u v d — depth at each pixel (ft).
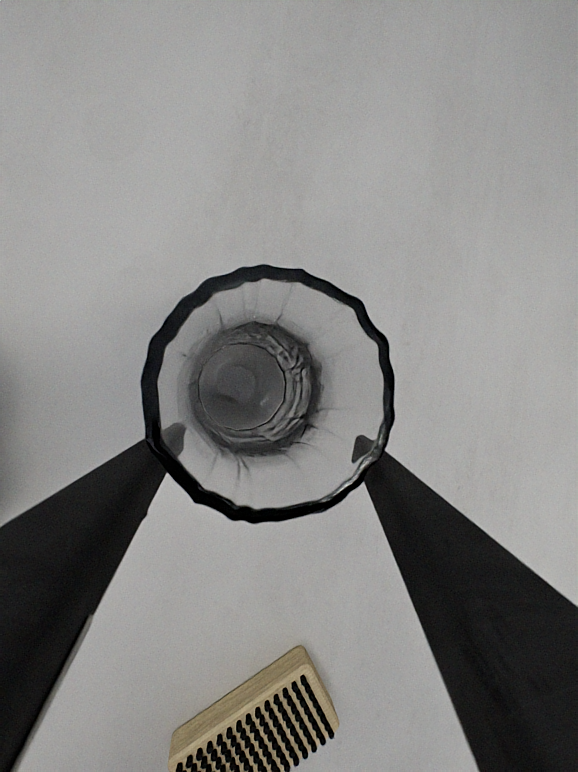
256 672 0.923
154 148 0.908
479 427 1.093
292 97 0.994
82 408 0.853
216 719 0.856
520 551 1.112
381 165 1.048
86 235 0.867
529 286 1.151
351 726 0.975
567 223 1.193
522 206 1.155
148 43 0.913
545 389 1.152
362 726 0.982
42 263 0.844
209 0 0.951
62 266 0.853
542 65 1.190
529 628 0.166
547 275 1.168
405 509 0.256
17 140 0.840
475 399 1.093
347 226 1.018
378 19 1.060
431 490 0.281
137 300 0.888
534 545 1.124
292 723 0.866
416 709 1.019
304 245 0.988
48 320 0.843
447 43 1.111
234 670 0.912
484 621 0.170
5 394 0.819
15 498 0.817
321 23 1.020
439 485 1.057
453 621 0.179
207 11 0.949
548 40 1.199
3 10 0.842
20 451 0.822
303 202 0.991
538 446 1.139
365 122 1.041
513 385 1.126
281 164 0.981
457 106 1.112
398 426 1.034
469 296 1.100
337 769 0.963
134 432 0.877
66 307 0.852
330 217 1.007
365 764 0.980
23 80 0.847
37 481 0.827
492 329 1.115
